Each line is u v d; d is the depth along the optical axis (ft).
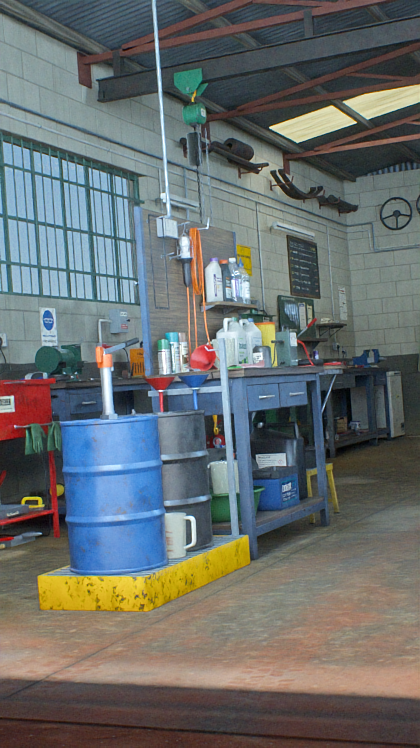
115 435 13.708
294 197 40.778
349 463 34.095
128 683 10.101
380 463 33.247
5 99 24.232
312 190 42.926
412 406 46.786
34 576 16.595
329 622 12.040
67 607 13.745
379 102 37.523
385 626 11.659
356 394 45.547
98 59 27.248
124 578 13.417
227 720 8.772
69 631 12.523
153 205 30.601
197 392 16.495
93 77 27.979
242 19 27.827
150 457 13.972
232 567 15.717
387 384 45.018
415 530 18.600
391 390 45.065
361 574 14.823
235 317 19.677
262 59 25.605
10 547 20.084
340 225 46.964
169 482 15.049
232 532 16.311
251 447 19.875
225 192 35.467
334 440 36.872
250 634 11.732
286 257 40.392
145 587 13.312
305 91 34.591
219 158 35.221
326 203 44.352
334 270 45.714
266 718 8.752
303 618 12.336
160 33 26.560
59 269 26.047
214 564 15.156
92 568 13.746
